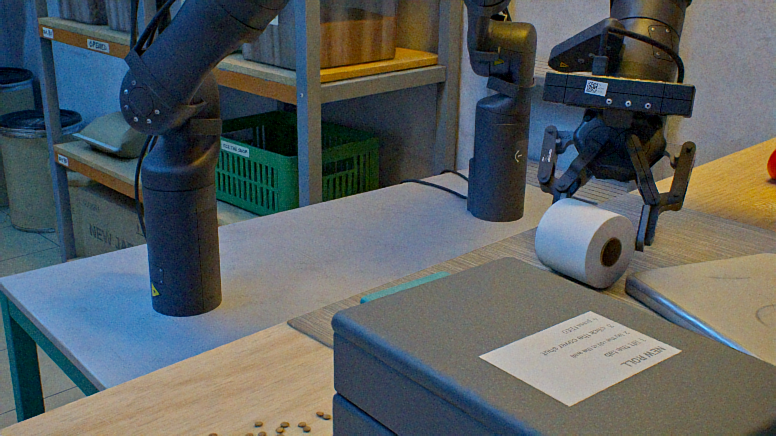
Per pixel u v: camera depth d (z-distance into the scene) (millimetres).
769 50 1552
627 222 766
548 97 778
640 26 831
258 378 627
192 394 606
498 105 1453
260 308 1185
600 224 745
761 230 918
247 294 1226
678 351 387
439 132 2104
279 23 1855
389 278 1285
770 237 899
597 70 773
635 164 799
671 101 741
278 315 1166
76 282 1258
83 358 1052
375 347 396
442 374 367
